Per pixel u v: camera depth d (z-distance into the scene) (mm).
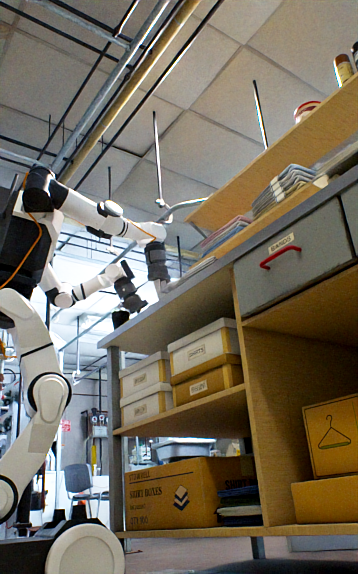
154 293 6229
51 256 1898
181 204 2932
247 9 2755
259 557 2056
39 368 1622
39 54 2940
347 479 1071
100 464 8210
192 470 1495
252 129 3639
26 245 1725
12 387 3645
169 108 3419
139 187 4187
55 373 1617
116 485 1816
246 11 2766
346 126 2057
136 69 3078
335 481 1095
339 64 2005
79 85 3165
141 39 2558
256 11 2775
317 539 2204
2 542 1341
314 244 1170
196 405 1486
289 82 3274
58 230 1797
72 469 5709
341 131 2083
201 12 2760
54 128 3509
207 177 4111
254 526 1265
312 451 1203
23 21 2746
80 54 2961
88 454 8751
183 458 4521
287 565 1785
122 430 1830
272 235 1301
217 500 1457
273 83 3259
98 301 6371
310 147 2162
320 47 3022
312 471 1319
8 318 1663
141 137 3663
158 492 1619
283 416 1336
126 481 1802
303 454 1324
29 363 1617
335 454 1151
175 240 5040
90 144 3491
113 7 2695
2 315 1644
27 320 1647
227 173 4066
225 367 1445
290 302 1240
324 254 1139
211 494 1453
